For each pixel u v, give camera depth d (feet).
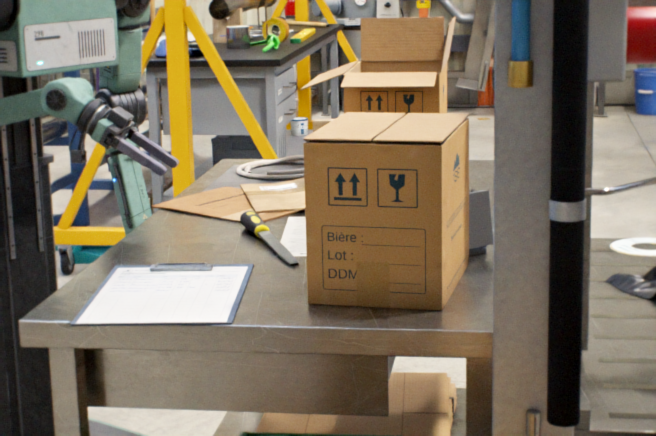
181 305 6.129
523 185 5.011
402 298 6.022
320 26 23.053
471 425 5.886
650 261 9.059
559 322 4.917
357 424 8.882
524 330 5.140
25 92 8.668
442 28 9.384
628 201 20.590
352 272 6.055
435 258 5.940
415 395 9.405
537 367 5.166
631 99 31.440
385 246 5.987
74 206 16.590
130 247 7.326
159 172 7.569
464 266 6.639
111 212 20.649
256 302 6.190
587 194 5.331
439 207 5.882
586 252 6.778
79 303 6.241
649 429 6.071
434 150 5.829
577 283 4.886
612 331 7.533
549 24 4.860
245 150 20.068
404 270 5.990
